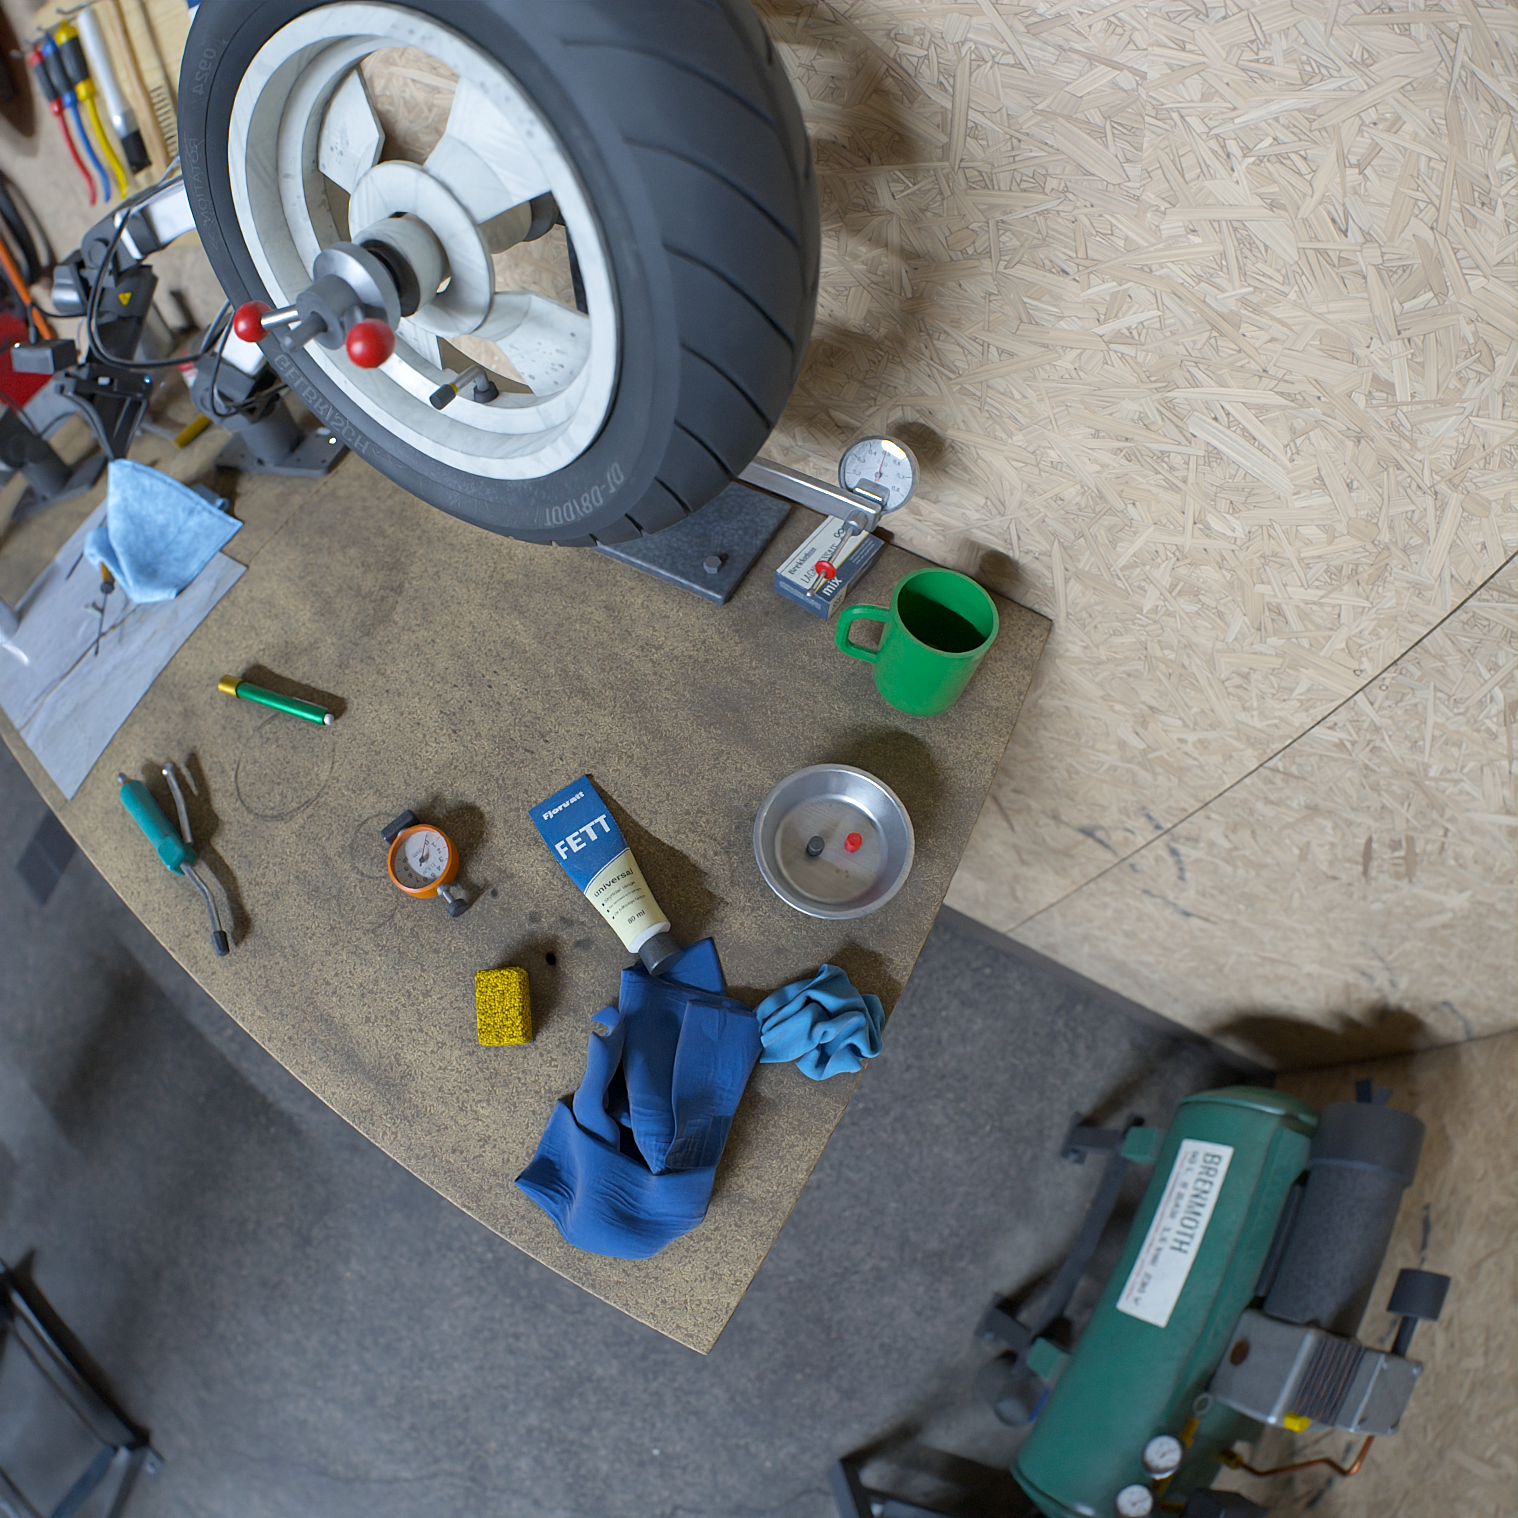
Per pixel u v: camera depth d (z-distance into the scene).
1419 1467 0.339
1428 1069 0.756
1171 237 0.292
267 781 0.513
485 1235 1.106
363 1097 0.422
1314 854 0.637
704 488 0.325
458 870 0.491
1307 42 0.151
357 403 0.382
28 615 0.585
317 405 0.384
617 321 0.251
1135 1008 1.253
